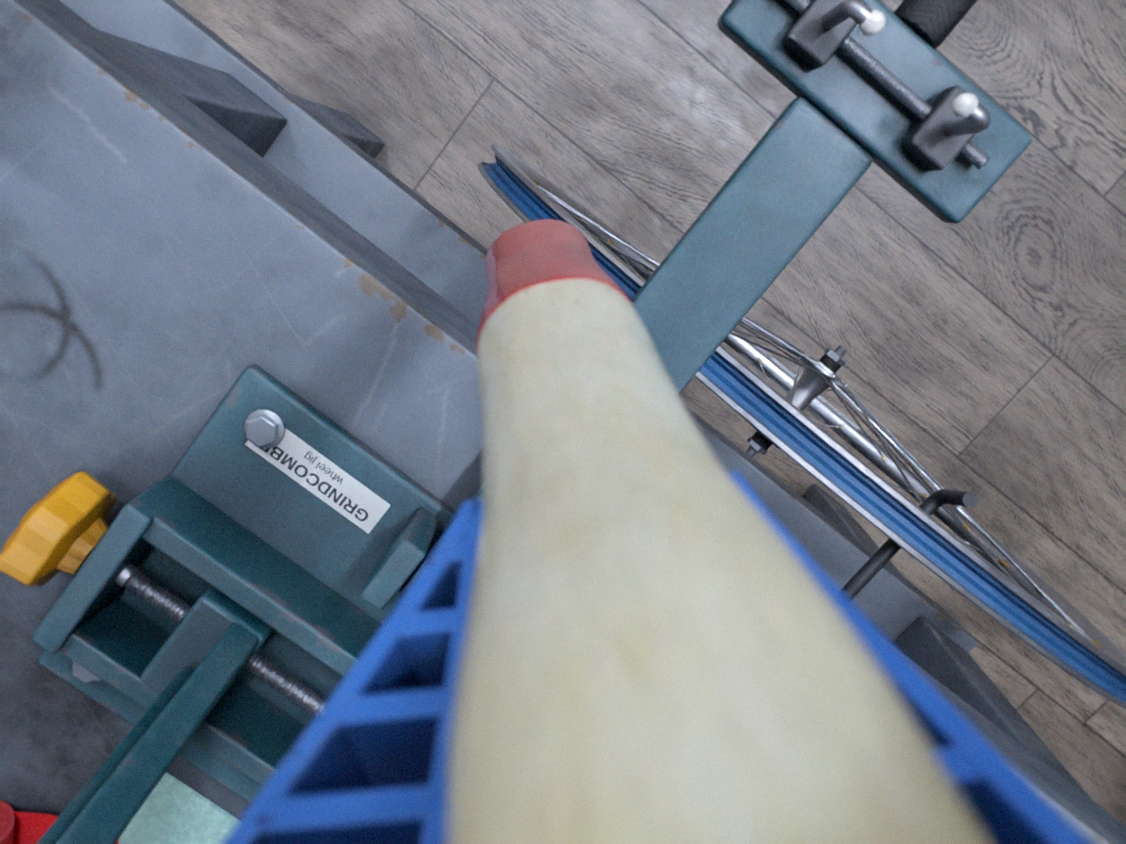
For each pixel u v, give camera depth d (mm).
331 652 425
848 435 1059
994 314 1344
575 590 64
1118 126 1280
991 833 85
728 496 81
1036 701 1485
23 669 489
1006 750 531
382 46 1279
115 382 452
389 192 885
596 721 50
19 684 491
